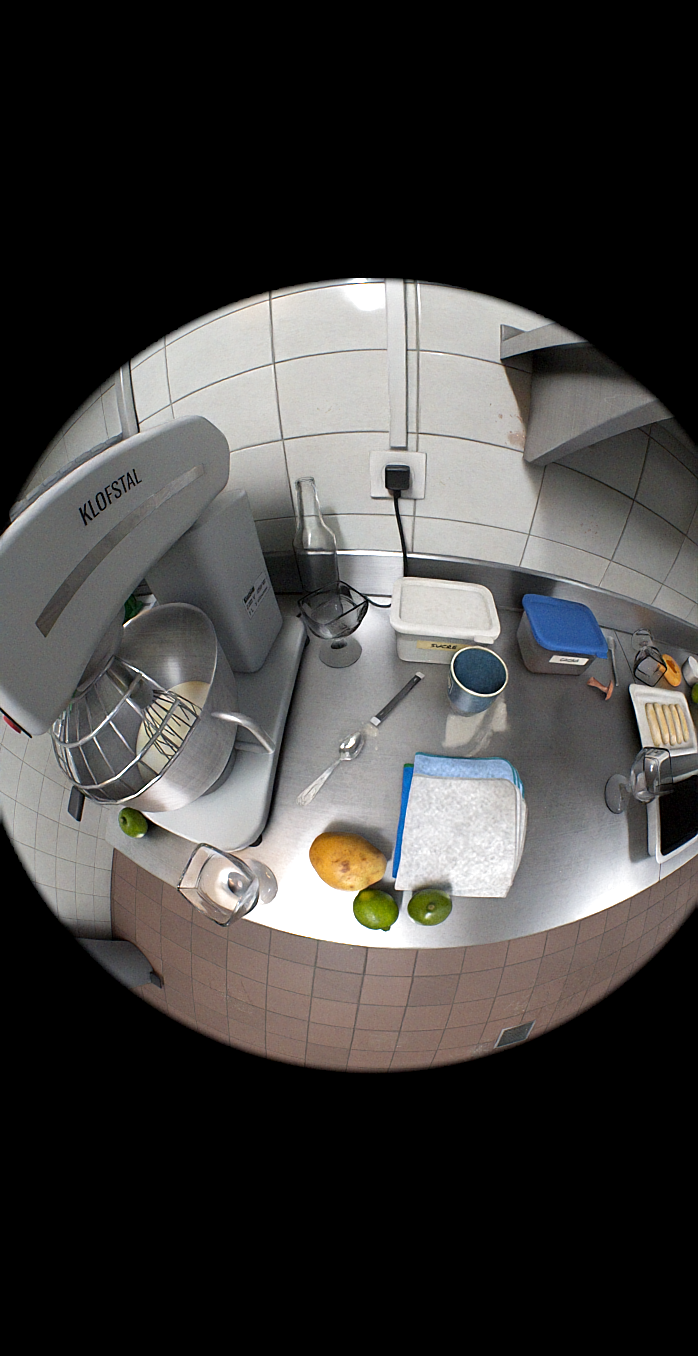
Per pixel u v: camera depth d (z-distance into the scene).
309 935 0.249
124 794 0.227
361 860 0.259
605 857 0.267
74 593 0.101
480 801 0.330
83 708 0.227
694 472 0.134
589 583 0.465
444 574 0.512
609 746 0.373
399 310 0.115
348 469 0.375
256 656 0.414
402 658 0.479
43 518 0.053
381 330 0.157
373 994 0.633
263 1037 0.354
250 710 0.397
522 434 0.272
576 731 0.396
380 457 0.346
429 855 0.296
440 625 0.414
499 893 0.268
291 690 0.433
